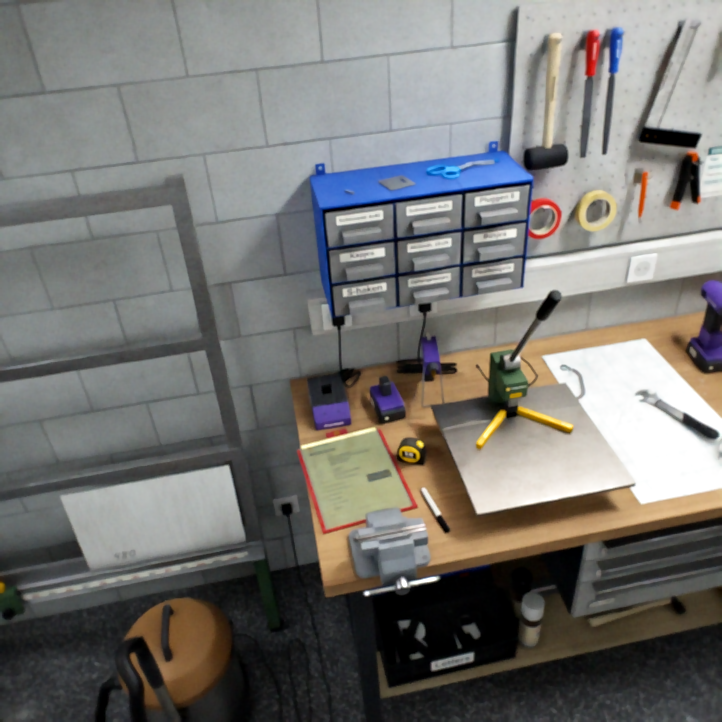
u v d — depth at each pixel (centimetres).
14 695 225.2
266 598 227.1
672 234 204.2
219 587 254.0
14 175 158.5
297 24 151.6
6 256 169.2
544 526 157.3
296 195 174.5
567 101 171.5
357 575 149.6
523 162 178.8
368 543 141.2
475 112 171.0
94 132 156.5
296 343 200.8
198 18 147.2
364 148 170.9
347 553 154.5
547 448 165.7
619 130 178.8
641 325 219.4
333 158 170.8
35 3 139.9
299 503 240.1
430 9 155.1
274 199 174.0
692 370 199.6
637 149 183.0
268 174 170.0
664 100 172.6
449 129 172.2
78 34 144.6
